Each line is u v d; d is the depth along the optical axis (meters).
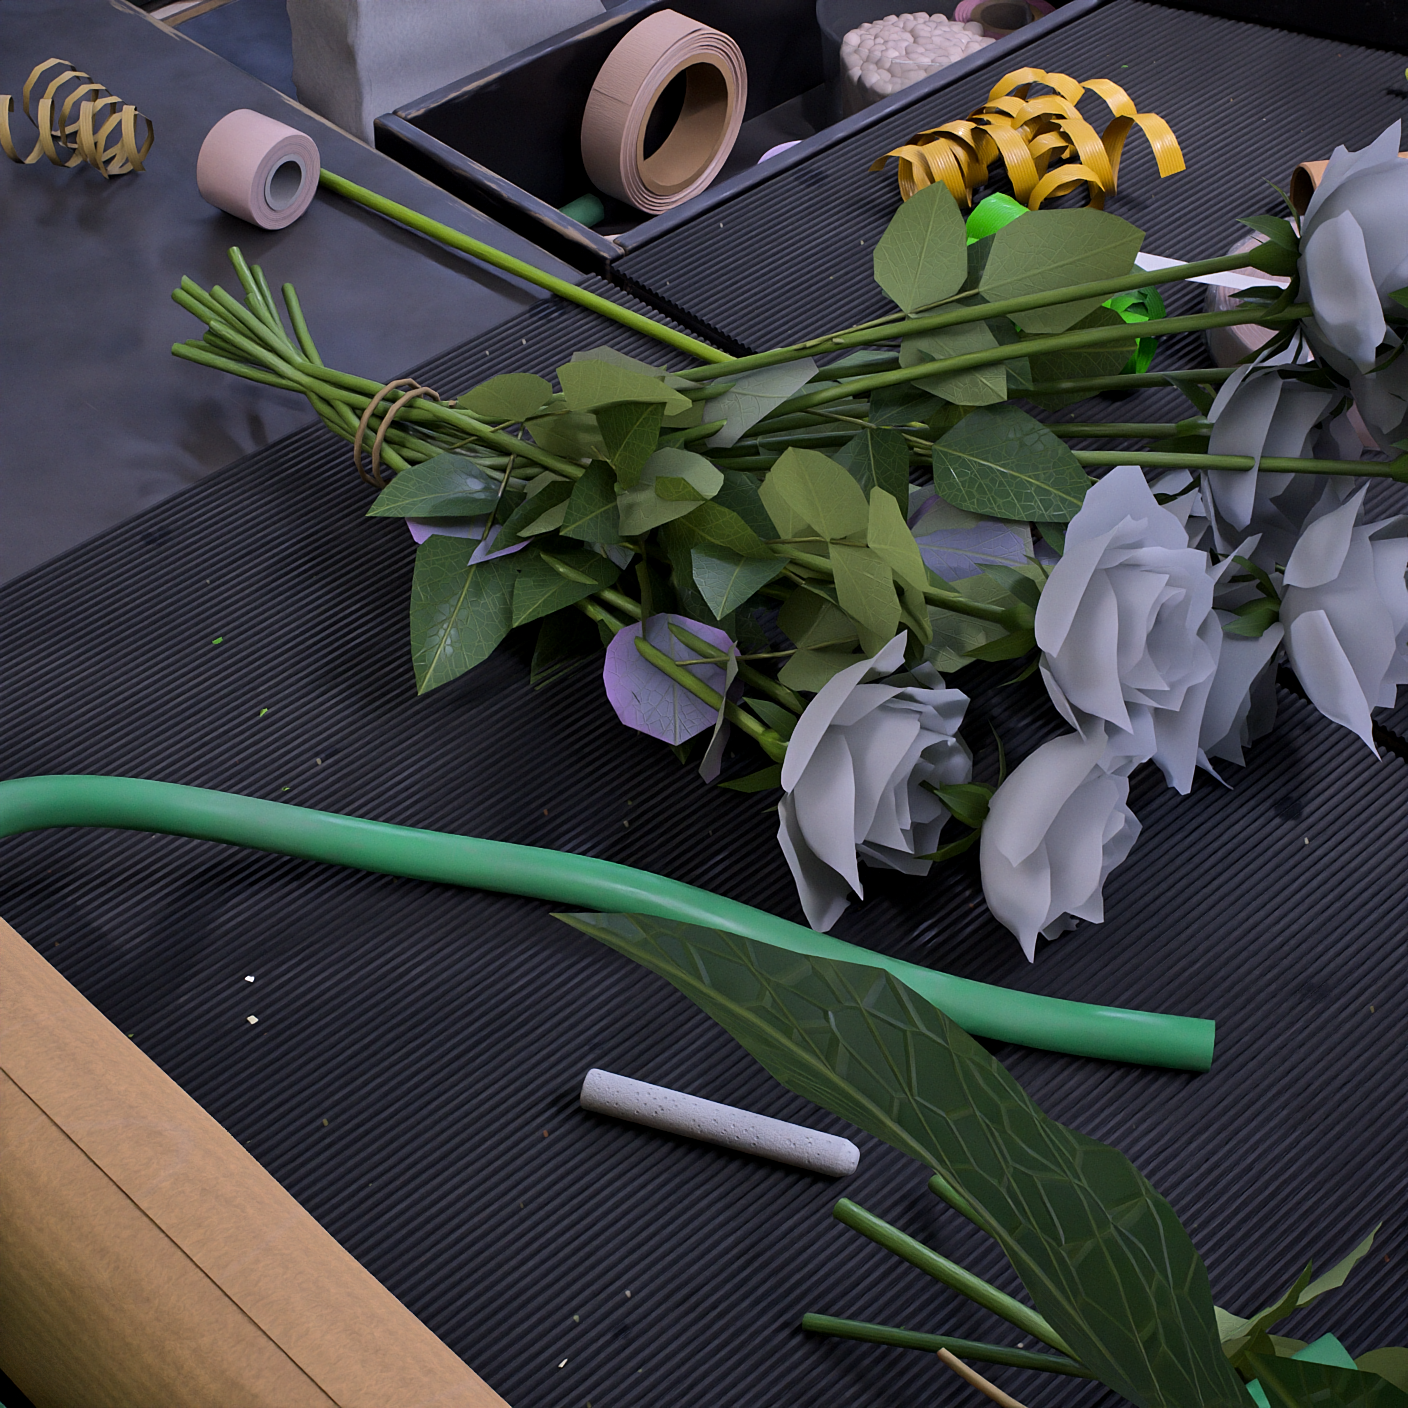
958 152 1.017
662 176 1.180
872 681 0.844
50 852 0.788
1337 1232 0.698
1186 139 1.069
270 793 0.807
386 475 0.912
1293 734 0.829
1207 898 0.782
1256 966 0.764
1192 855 0.794
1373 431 0.816
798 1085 0.119
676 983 0.124
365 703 0.834
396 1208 0.700
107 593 0.868
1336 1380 0.113
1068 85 1.042
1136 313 0.951
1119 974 0.760
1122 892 0.782
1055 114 1.034
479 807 0.803
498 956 0.762
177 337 0.971
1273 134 1.071
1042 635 0.737
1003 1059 0.739
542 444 0.865
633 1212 0.700
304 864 0.787
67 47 1.113
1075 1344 0.113
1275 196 1.040
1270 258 0.788
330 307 0.985
